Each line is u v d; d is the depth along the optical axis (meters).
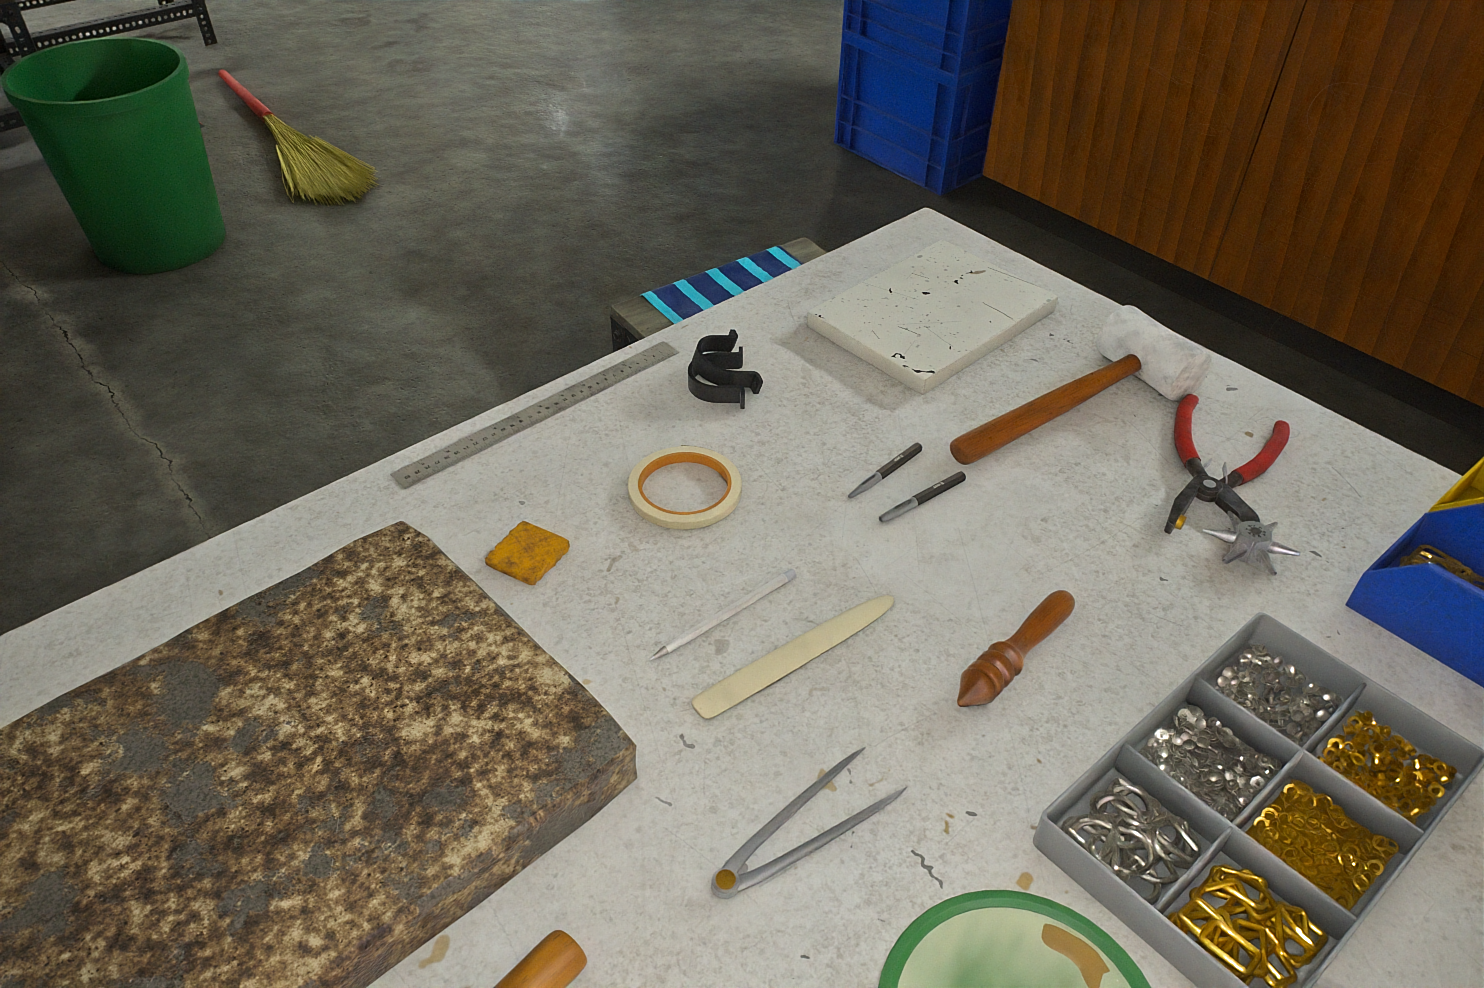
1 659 0.842
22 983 0.623
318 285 2.605
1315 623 0.892
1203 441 1.054
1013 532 0.960
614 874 0.724
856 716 0.817
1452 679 0.853
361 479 0.994
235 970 0.630
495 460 1.016
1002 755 0.795
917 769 0.785
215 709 0.758
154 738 0.740
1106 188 2.615
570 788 0.718
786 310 1.203
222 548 0.930
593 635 0.869
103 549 1.977
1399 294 2.221
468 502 0.975
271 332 2.465
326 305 2.546
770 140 3.198
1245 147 2.323
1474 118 1.991
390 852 0.683
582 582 0.909
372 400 2.297
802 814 0.758
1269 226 2.359
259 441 2.197
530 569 0.904
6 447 2.170
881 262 1.278
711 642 0.866
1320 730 0.778
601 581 0.910
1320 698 0.833
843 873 0.727
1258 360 2.456
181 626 0.868
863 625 0.875
